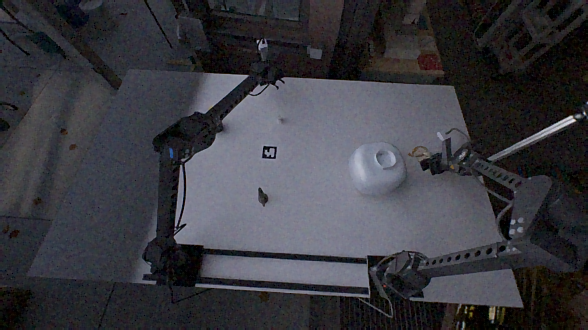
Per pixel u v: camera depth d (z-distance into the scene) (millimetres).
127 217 880
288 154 1006
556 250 335
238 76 1196
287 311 1502
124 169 964
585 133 2132
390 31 1466
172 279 686
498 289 793
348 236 862
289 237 857
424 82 1522
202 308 1502
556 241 343
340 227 875
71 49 1594
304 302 1525
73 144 2004
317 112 1105
